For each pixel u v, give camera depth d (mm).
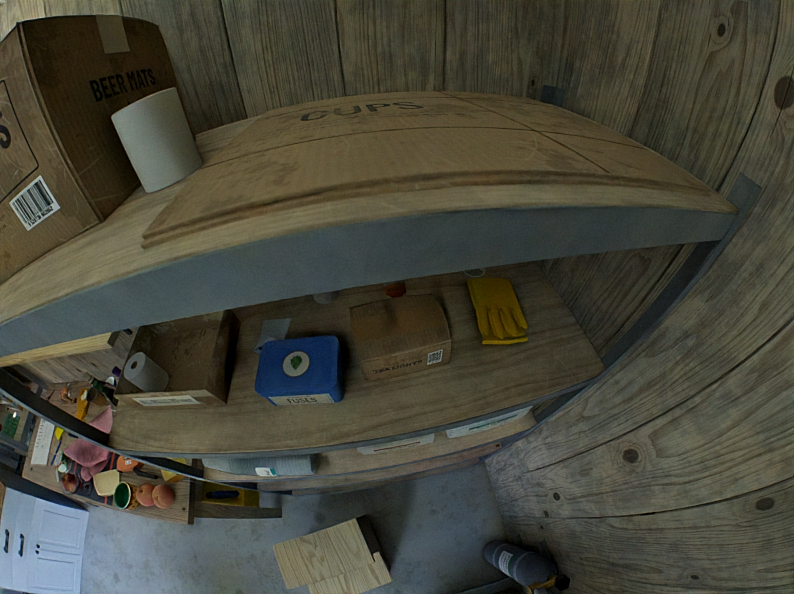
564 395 600
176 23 220
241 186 130
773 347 151
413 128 189
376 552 951
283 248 113
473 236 129
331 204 122
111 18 89
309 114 268
